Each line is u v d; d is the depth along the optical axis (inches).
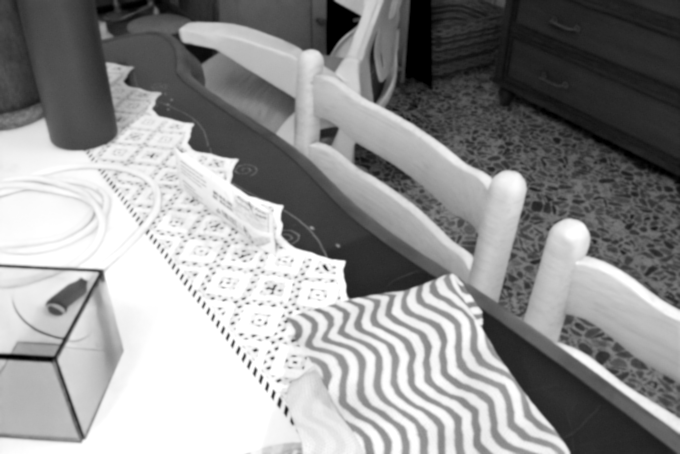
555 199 82.32
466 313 18.59
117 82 32.89
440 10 122.76
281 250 22.07
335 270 21.31
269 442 15.80
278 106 57.98
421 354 17.73
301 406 16.09
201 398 16.82
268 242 21.59
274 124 55.73
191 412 16.44
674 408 55.27
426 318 18.45
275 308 19.72
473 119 100.19
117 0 82.60
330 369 16.80
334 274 21.15
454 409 16.51
